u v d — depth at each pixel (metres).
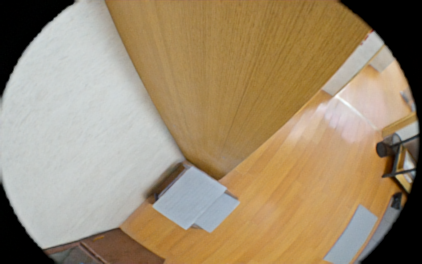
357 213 1.142
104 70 0.275
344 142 1.404
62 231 0.467
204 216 1.017
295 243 1.097
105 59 0.257
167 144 0.834
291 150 1.376
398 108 1.611
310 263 1.006
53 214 0.377
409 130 1.014
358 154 1.360
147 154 0.725
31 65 0.140
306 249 1.067
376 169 1.299
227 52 0.156
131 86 0.373
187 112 0.390
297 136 1.420
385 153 1.350
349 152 1.368
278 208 1.213
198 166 1.270
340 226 1.121
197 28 0.144
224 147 0.454
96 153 0.429
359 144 1.397
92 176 0.477
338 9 0.054
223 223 1.178
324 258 1.004
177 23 0.149
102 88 0.305
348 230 1.088
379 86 1.731
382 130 1.463
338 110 1.528
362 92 1.648
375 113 1.543
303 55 0.108
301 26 0.085
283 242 1.107
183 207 0.853
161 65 0.260
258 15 0.096
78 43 0.185
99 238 0.739
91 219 0.652
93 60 0.237
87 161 0.414
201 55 0.184
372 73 1.825
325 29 0.075
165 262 1.047
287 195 1.247
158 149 0.786
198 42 0.164
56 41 0.149
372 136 1.432
